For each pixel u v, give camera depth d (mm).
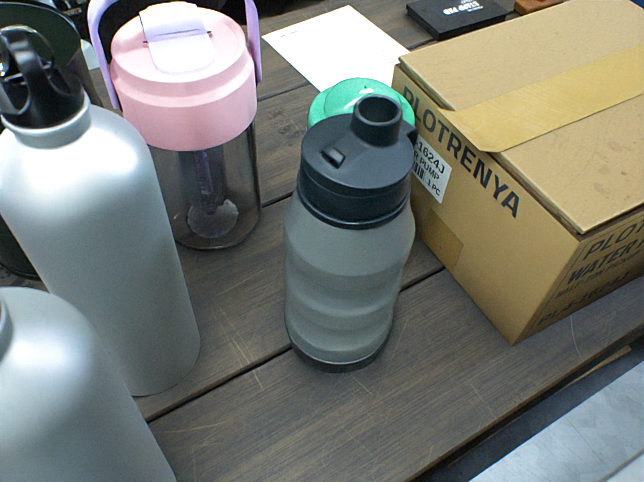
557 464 376
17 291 232
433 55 465
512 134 408
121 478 276
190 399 438
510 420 465
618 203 371
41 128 255
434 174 478
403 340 472
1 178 271
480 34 486
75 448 226
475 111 422
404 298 498
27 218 273
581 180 383
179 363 424
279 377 448
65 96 252
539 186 378
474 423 432
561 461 377
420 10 761
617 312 497
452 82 444
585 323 489
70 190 268
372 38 739
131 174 285
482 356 466
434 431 427
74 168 268
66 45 401
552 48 477
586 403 403
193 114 384
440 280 511
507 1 809
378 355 463
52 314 225
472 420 433
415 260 524
